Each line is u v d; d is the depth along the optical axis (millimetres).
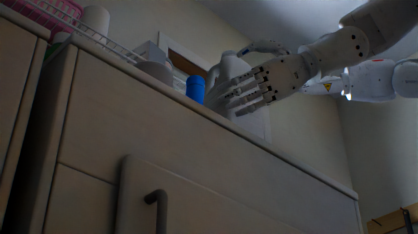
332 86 1288
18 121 697
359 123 3128
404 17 1022
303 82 1034
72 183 686
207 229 783
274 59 1024
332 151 3001
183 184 791
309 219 1033
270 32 2899
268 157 1032
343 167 3006
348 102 3262
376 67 1270
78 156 713
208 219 795
